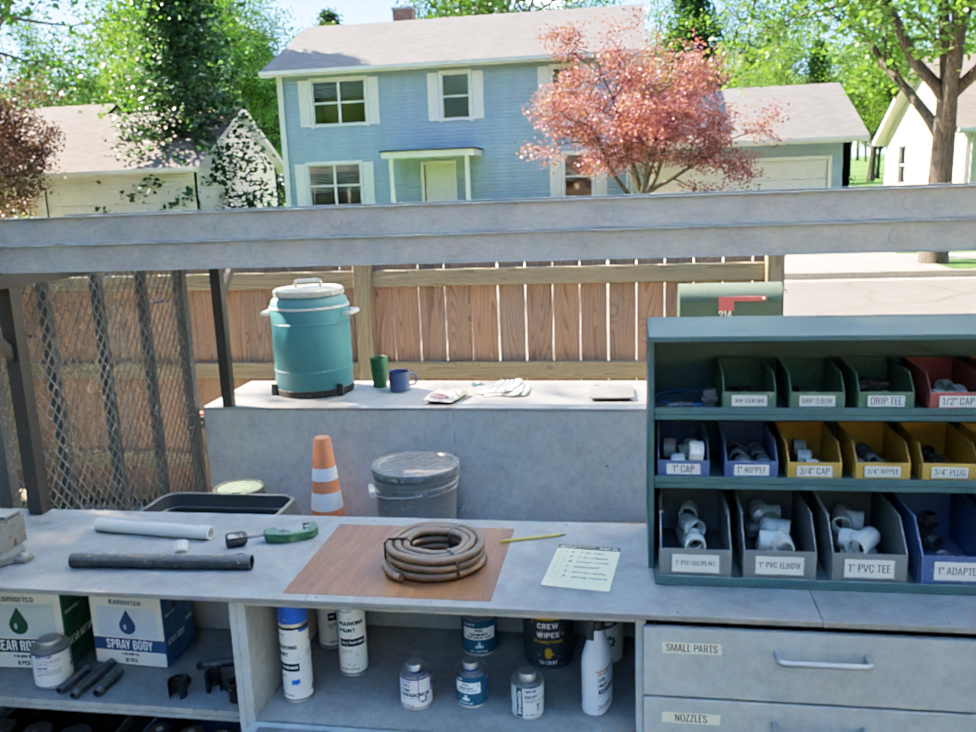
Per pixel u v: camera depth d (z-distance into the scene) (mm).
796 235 1806
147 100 29638
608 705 1855
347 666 2018
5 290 2193
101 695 2036
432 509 3005
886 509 1838
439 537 1974
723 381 1792
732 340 1710
